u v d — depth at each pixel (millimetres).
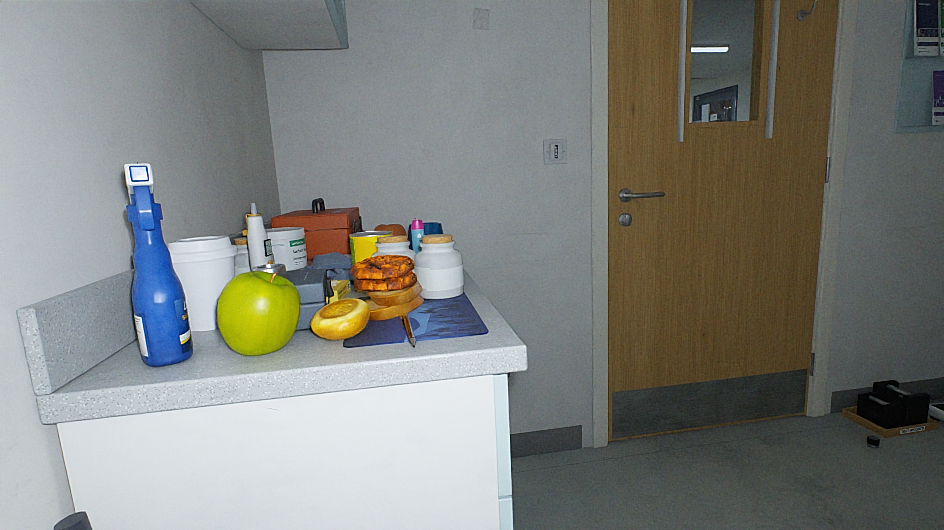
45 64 554
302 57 1583
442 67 1660
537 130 1749
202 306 684
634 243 1886
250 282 556
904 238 2087
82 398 503
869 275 2089
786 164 1938
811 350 2111
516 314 1853
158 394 515
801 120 1917
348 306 631
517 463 1909
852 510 1570
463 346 582
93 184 626
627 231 1873
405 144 1682
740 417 2102
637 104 1796
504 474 614
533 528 1557
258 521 567
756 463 1838
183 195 892
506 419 601
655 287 1933
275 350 586
